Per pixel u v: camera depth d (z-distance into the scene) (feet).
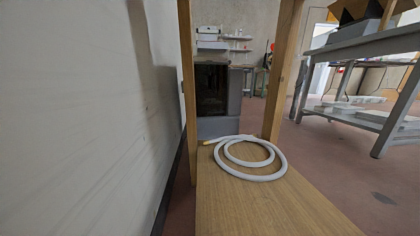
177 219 1.576
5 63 0.323
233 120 2.534
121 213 0.754
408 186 2.090
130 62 0.918
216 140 1.913
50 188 0.409
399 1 2.951
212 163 1.496
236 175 1.271
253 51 12.588
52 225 0.410
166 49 1.980
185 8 1.245
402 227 1.504
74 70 0.502
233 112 2.475
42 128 0.394
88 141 0.552
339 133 4.165
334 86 15.013
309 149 3.190
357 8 3.532
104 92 0.656
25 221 0.349
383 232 1.454
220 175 1.310
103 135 0.638
